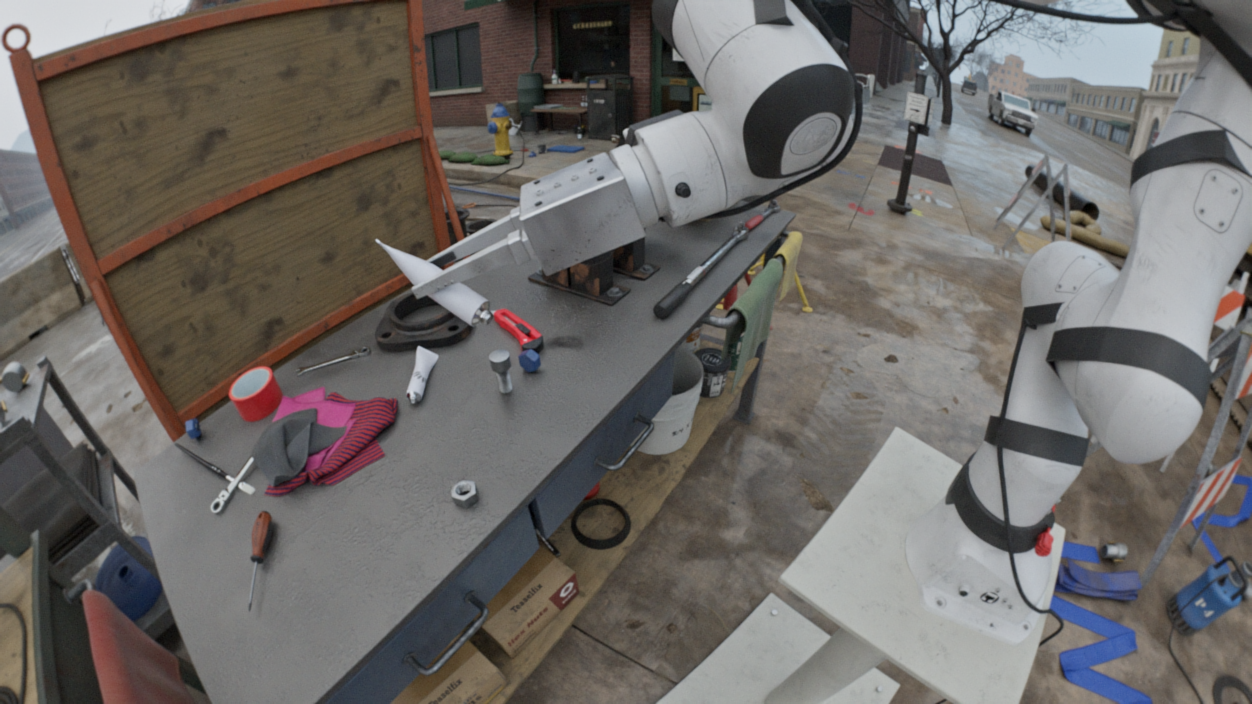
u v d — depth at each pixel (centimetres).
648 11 587.8
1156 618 77.7
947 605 38.8
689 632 114.4
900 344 228.6
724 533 142.2
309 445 55.5
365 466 56.2
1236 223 12.2
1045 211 549.1
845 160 631.1
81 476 67.8
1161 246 17.1
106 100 51.1
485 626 77.1
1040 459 29.6
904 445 61.0
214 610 34.6
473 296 36.6
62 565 51.3
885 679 93.8
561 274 94.5
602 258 37.8
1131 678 66.1
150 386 80.8
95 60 44.1
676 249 112.5
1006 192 614.6
